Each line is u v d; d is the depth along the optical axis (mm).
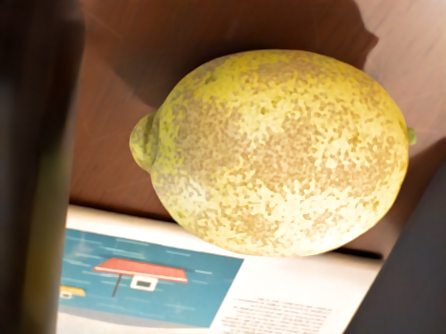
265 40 359
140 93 374
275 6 348
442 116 389
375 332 84
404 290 79
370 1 348
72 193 412
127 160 400
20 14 308
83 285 445
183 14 349
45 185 273
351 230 333
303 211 322
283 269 442
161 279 444
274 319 470
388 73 372
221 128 318
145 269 438
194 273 442
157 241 425
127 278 443
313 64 331
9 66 289
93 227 417
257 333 477
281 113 316
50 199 273
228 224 326
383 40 361
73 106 312
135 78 369
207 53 362
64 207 284
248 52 341
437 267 74
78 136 389
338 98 322
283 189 316
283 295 456
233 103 319
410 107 385
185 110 326
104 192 412
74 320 464
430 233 76
